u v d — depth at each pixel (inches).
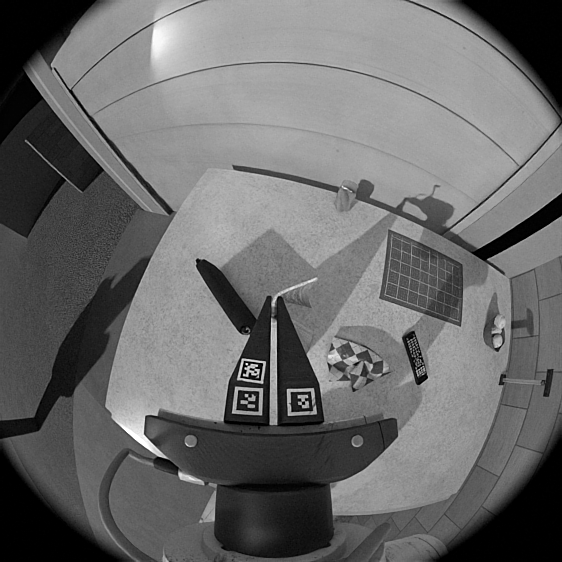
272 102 19.25
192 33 8.71
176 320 22.95
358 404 18.41
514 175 9.07
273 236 26.09
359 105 15.78
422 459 13.55
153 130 27.92
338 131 20.76
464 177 16.22
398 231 25.54
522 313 17.26
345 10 4.76
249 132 25.92
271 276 24.26
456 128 11.30
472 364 17.59
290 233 26.11
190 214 28.36
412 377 18.71
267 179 29.76
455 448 12.68
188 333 22.35
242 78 16.09
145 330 22.59
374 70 10.49
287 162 30.40
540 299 12.50
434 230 29.98
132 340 22.12
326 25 7.11
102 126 25.23
